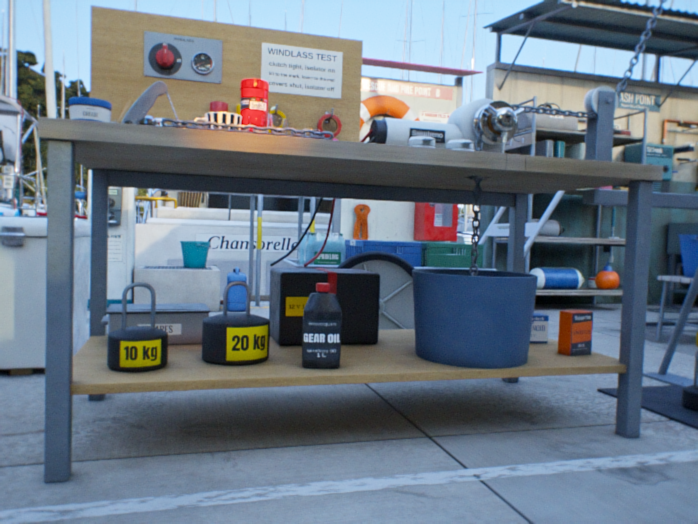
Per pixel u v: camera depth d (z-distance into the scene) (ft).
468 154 5.102
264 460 4.920
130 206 13.536
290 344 6.167
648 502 4.370
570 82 17.723
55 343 4.322
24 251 7.265
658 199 6.756
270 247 18.880
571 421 6.271
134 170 6.358
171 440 5.316
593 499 4.388
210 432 5.558
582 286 18.217
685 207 6.869
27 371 7.458
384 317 8.803
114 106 6.491
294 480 4.543
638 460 5.194
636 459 5.217
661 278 11.422
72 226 4.367
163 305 6.359
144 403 6.408
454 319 5.439
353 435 5.603
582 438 5.740
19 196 20.611
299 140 4.689
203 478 4.526
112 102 6.483
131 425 5.684
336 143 4.774
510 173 5.455
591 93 6.252
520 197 7.766
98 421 5.770
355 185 7.170
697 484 4.732
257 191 6.848
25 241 7.258
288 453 5.093
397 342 6.609
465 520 3.992
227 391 6.991
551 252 17.850
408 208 16.328
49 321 4.303
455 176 5.878
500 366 5.447
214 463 4.824
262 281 18.870
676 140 18.904
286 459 4.957
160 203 26.002
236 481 4.491
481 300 5.349
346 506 4.138
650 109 18.551
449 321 5.465
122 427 5.619
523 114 16.156
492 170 5.264
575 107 17.816
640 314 5.749
